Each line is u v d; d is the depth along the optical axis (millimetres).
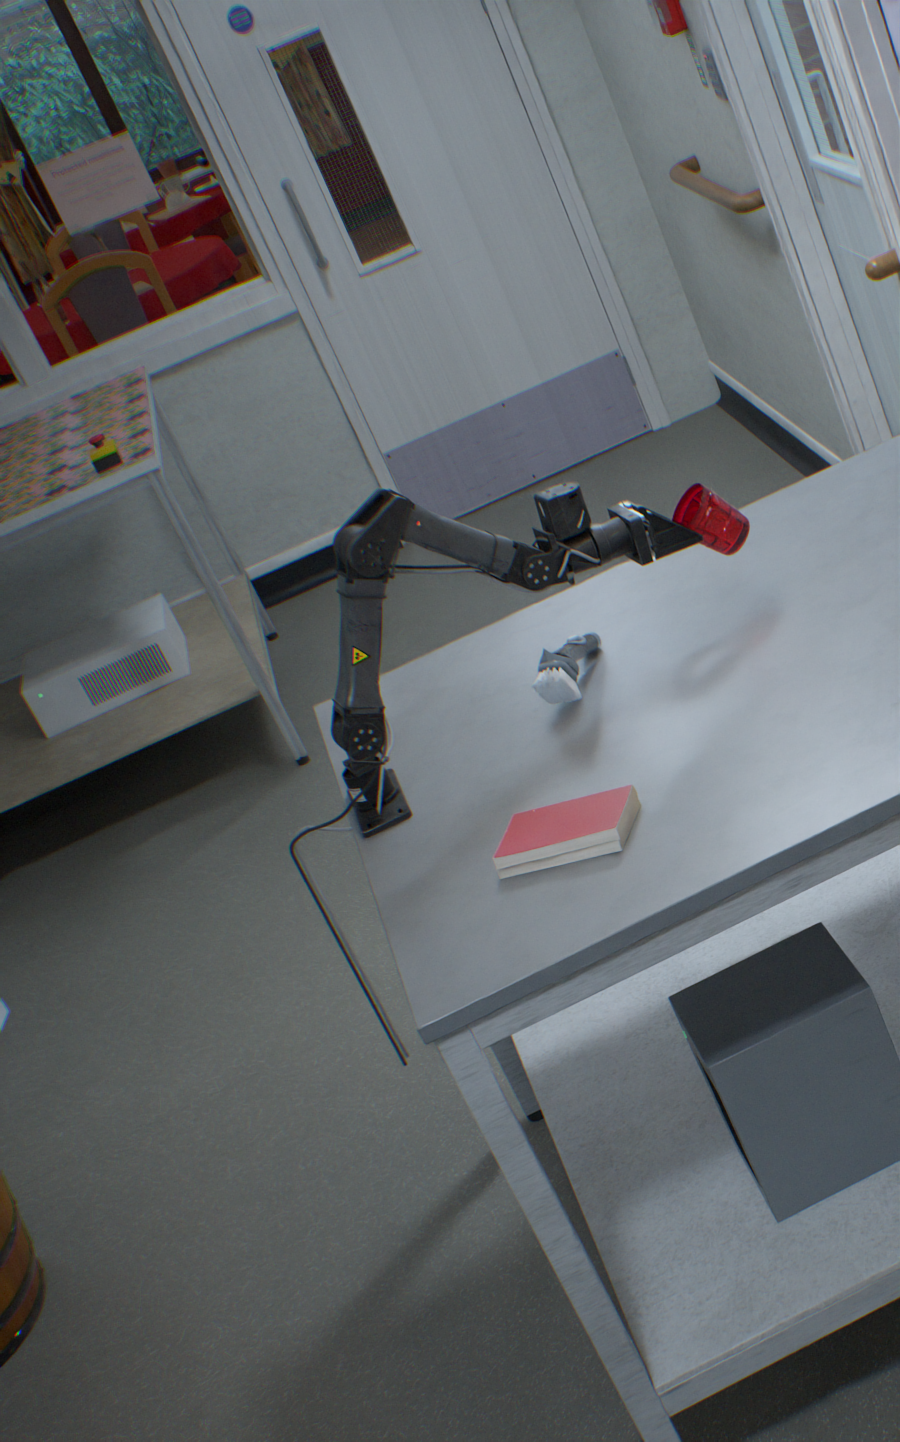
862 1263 3019
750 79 5288
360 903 5107
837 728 2916
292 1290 3869
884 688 2970
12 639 7083
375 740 3153
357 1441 3455
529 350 7213
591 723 3213
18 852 6153
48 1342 3998
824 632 3200
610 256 7171
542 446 7350
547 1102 3644
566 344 7241
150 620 6238
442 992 2676
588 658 3432
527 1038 3843
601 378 7319
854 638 3145
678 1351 2996
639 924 2660
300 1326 3769
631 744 3101
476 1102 2696
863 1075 3104
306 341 6991
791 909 3905
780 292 5893
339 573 3105
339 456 7164
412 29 6722
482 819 3061
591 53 6905
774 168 5389
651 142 6667
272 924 5176
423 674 3624
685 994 3205
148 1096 4665
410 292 7027
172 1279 4033
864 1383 3170
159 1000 5041
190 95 6606
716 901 2680
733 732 3018
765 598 3389
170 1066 4746
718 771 2931
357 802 3200
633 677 3305
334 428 7124
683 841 2794
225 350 6928
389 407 7150
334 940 4990
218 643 6350
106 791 6323
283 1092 4479
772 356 6376
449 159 6903
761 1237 3144
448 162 6906
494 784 3148
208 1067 4682
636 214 7143
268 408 7037
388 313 7033
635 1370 2929
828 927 3808
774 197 5429
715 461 6945
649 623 3468
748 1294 3047
